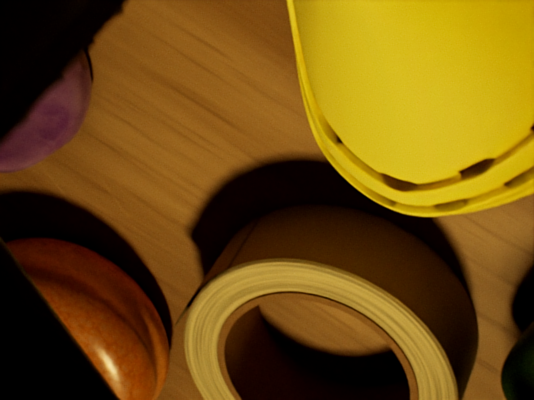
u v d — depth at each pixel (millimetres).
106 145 469
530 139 344
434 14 305
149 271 498
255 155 447
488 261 437
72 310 472
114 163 473
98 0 133
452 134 344
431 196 365
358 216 440
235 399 468
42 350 97
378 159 362
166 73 441
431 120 341
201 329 454
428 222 437
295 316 484
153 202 477
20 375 94
